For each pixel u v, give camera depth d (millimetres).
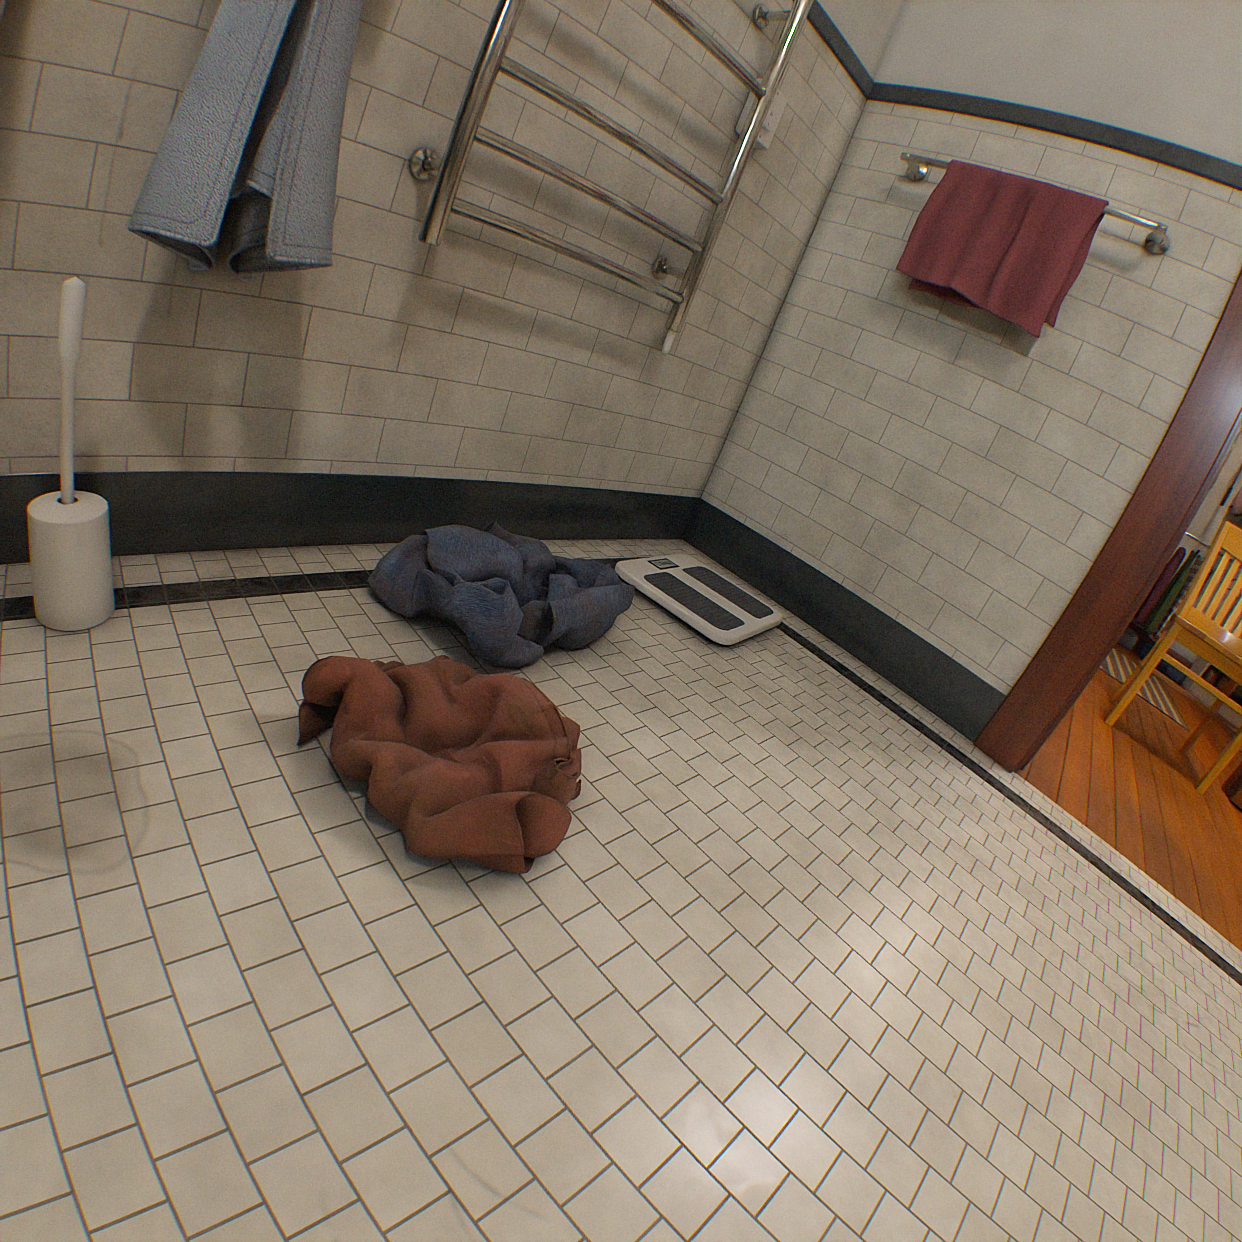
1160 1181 379
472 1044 394
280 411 779
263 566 835
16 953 296
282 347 729
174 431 689
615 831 644
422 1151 314
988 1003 569
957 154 1015
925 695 1253
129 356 597
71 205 456
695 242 969
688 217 1039
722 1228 318
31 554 520
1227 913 914
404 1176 296
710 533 1600
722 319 1269
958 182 966
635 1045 434
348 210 675
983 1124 429
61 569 531
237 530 830
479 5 589
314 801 532
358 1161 294
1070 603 1018
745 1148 377
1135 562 924
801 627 1404
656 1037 446
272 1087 312
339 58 436
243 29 378
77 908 347
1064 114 840
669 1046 442
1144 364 865
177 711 550
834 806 821
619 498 1391
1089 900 808
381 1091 340
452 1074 368
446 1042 388
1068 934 717
